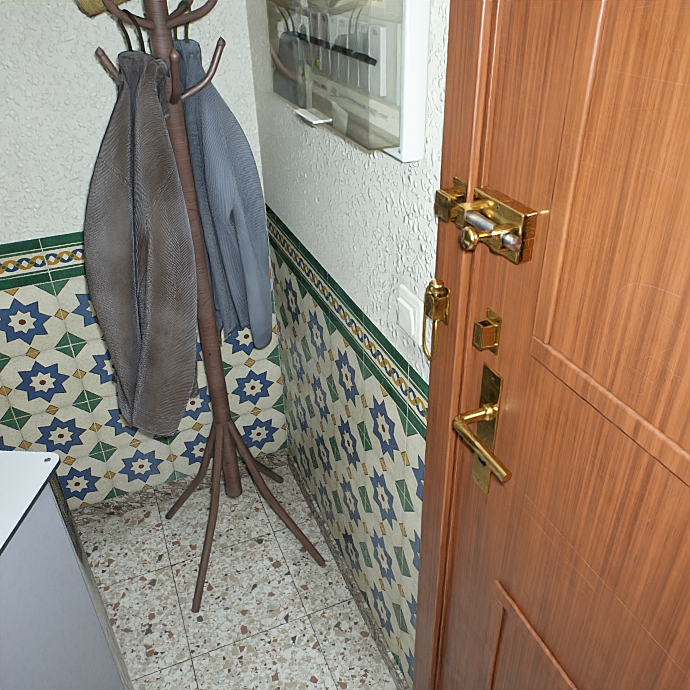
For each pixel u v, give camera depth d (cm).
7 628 100.4
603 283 64.0
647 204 56.7
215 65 133.8
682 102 51.2
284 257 177.1
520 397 82.8
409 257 103.2
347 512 175.5
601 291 64.5
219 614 184.4
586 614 79.9
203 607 186.4
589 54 58.0
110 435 202.0
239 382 210.9
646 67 53.6
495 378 86.7
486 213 76.6
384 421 131.5
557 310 71.7
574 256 67.1
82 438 198.7
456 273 86.9
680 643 65.3
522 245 72.3
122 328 135.9
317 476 199.6
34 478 108.1
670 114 52.4
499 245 71.7
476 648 114.5
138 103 123.4
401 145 89.2
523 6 65.8
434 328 93.0
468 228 71.8
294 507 218.2
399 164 99.1
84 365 187.1
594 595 77.4
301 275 165.2
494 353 85.7
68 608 119.2
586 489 74.2
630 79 55.4
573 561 79.9
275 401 220.5
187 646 176.2
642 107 54.9
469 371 94.0
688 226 53.2
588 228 64.3
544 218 70.3
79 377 188.4
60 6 142.9
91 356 186.6
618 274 61.8
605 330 65.3
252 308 165.6
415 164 94.3
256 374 211.9
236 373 208.7
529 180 71.2
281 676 168.5
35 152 155.2
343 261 132.9
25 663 105.6
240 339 203.0
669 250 55.6
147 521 214.5
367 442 145.2
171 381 139.9
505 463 90.2
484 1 68.7
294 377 198.6
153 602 188.2
